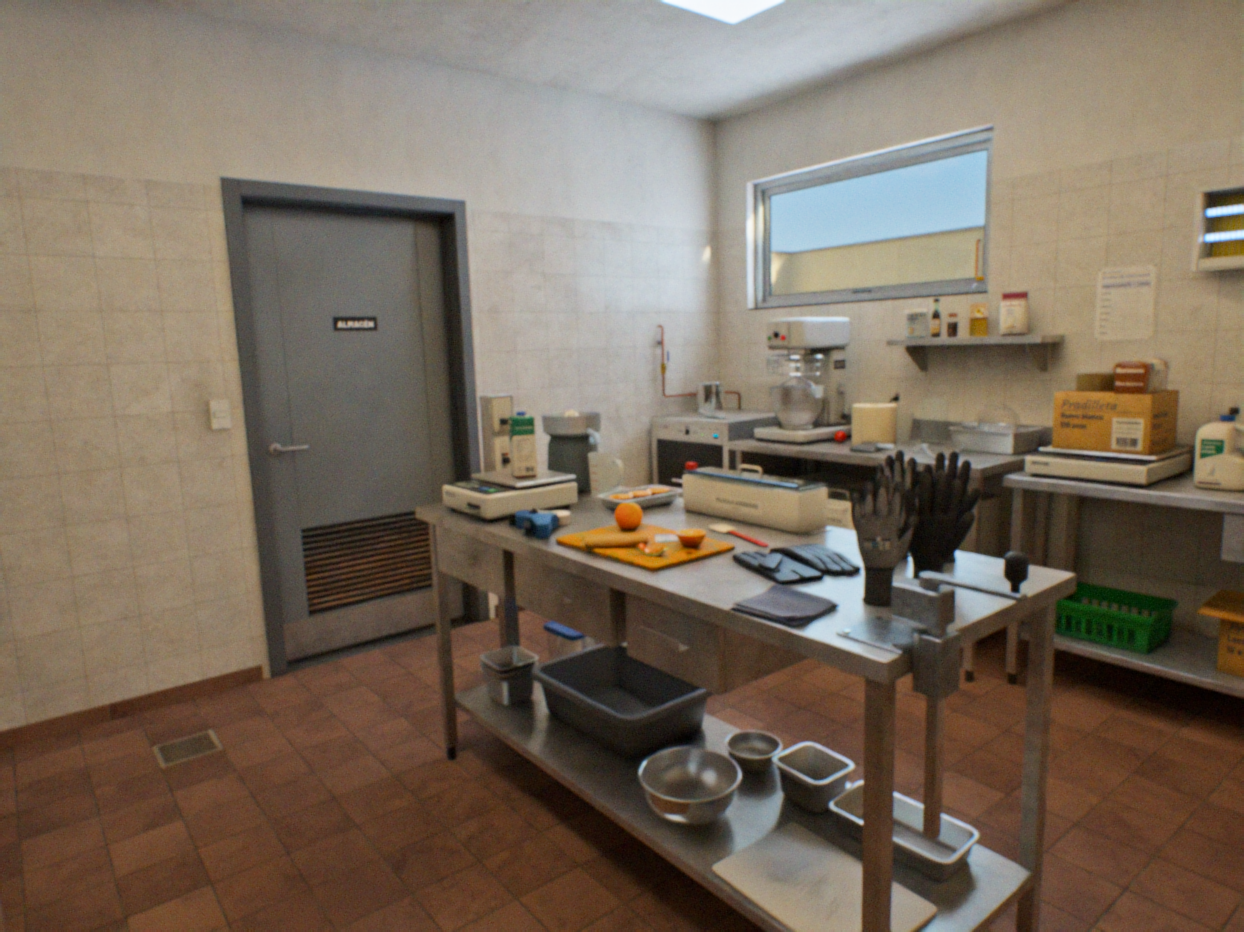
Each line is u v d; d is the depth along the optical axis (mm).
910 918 1630
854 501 1526
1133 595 3188
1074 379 3441
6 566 2909
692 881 2109
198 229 3190
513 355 4147
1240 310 2961
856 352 4285
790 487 2125
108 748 2932
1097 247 3311
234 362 3319
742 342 4919
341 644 3836
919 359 3939
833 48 3705
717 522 2286
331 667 3626
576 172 4280
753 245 4827
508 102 3989
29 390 2901
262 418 3405
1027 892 1796
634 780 2201
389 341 3840
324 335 3646
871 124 4057
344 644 3845
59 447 2974
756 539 2047
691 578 1749
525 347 4187
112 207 3004
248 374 3343
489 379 4073
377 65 3568
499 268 4047
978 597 1564
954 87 3701
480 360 4030
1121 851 2178
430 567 4110
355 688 3391
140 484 3150
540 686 2831
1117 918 1930
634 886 2097
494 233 4010
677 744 2392
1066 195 3381
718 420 4250
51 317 2921
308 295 3585
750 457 4317
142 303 3095
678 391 4896
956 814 2369
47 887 2165
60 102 2877
